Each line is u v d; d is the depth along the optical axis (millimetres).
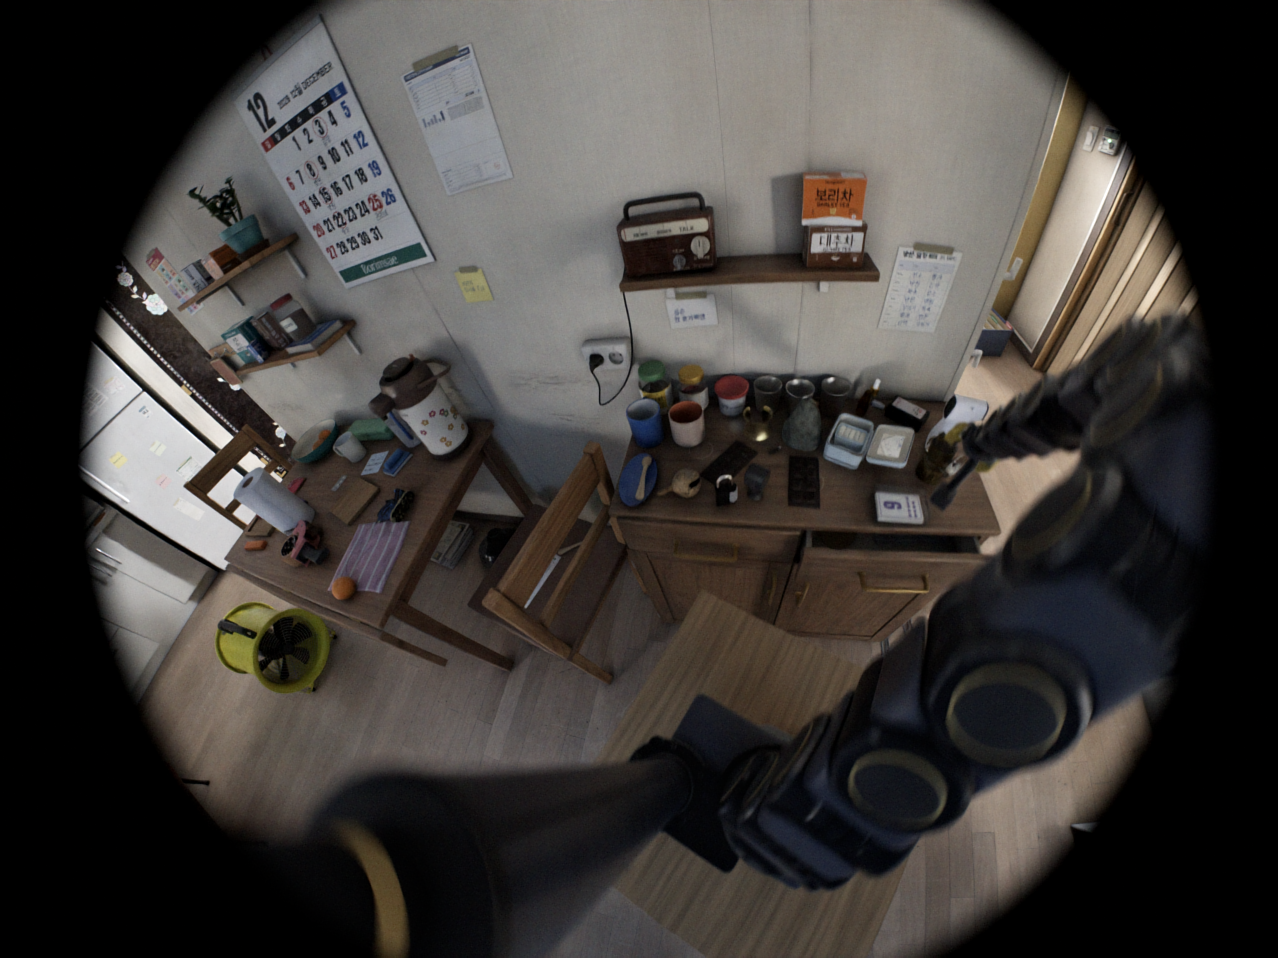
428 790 57
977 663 99
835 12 364
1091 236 1284
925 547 725
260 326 935
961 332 691
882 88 424
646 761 244
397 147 603
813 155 526
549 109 537
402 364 919
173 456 1649
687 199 628
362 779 58
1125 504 77
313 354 896
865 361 808
